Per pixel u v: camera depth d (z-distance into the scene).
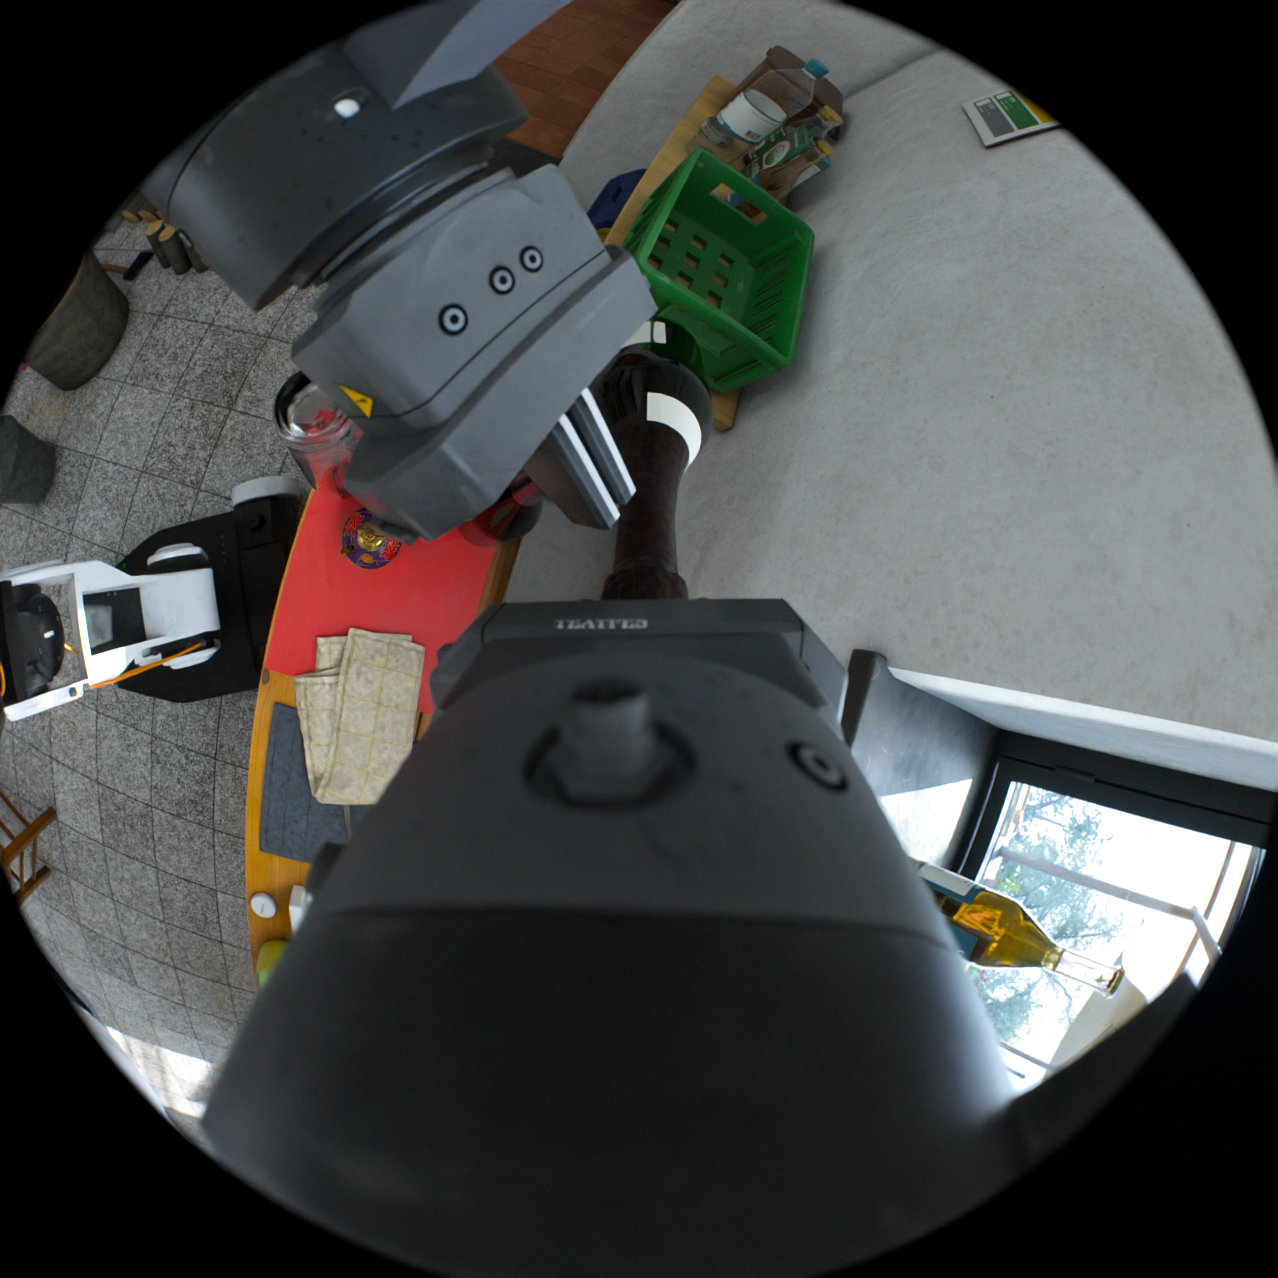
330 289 0.074
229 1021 0.961
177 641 0.510
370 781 0.568
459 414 0.099
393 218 0.067
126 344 0.667
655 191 0.478
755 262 0.584
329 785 0.539
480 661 0.110
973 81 0.206
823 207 0.539
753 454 0.569
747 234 0.540
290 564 0.526
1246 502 0.092
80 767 0.739
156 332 0.725
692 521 0.652
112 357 0.646
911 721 0.381
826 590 0.418
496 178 0.072
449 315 0.087
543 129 1.176
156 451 0.830
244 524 0.870
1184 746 0.163
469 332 0.093
